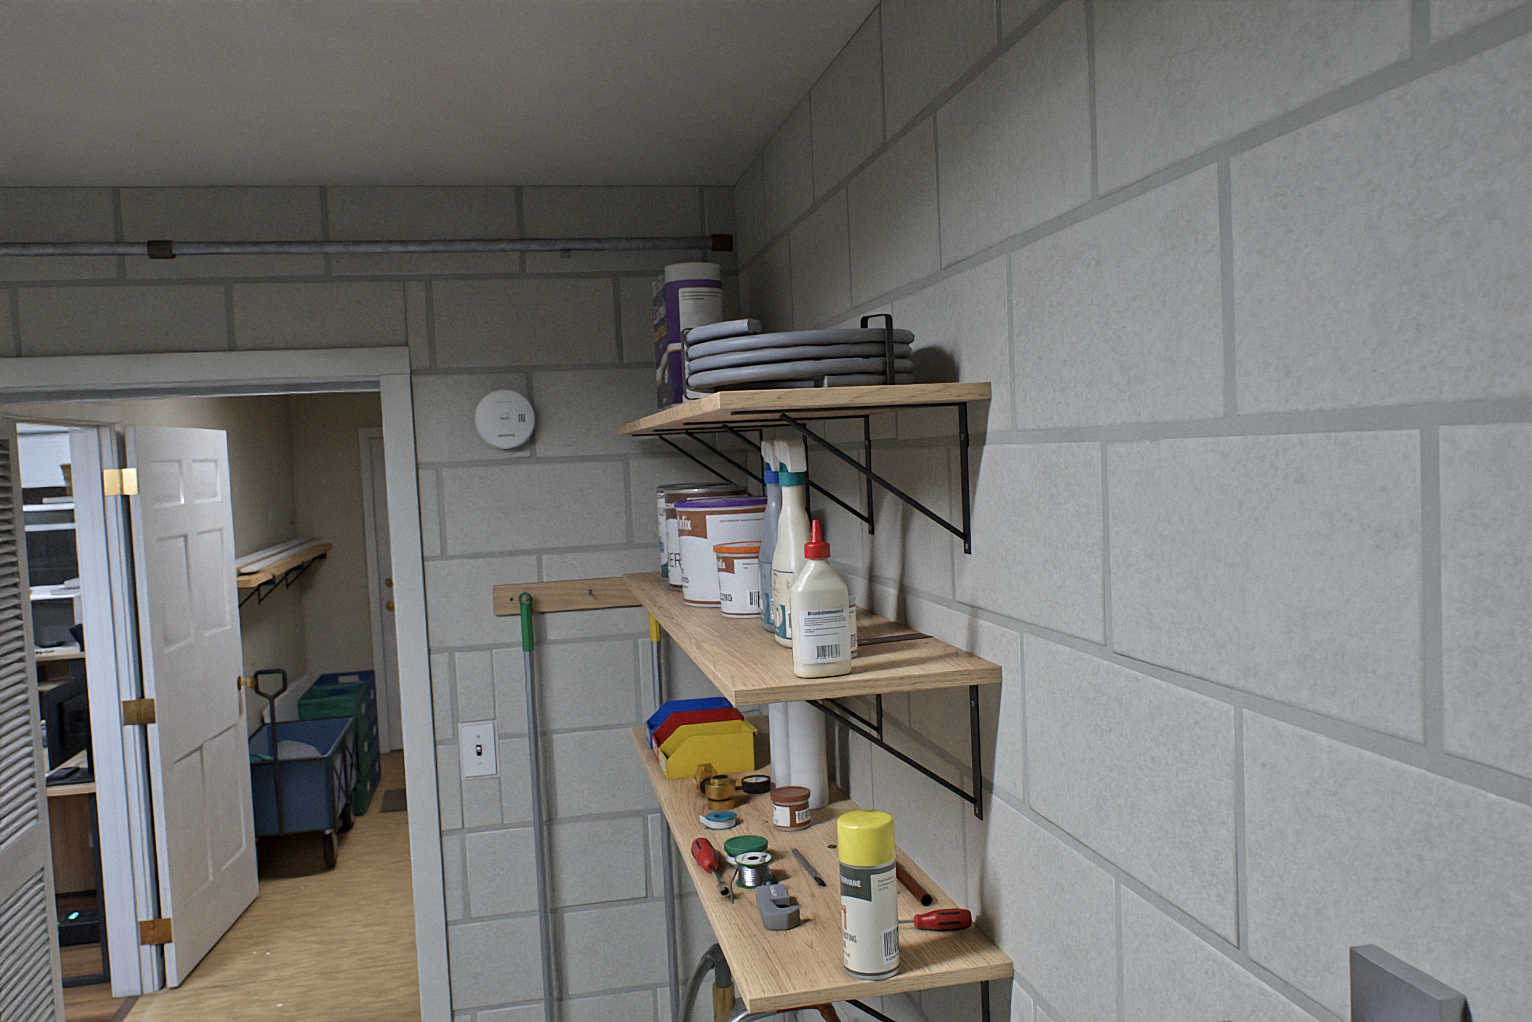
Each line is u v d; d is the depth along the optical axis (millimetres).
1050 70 1174
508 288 2696
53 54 1731
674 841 2827
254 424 6680
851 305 1903
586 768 2778
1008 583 1348
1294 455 842
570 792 2773
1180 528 991
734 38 1800
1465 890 709
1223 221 910
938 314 1519
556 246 2645
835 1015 2000
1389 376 747
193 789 4665
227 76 1863
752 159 2554
